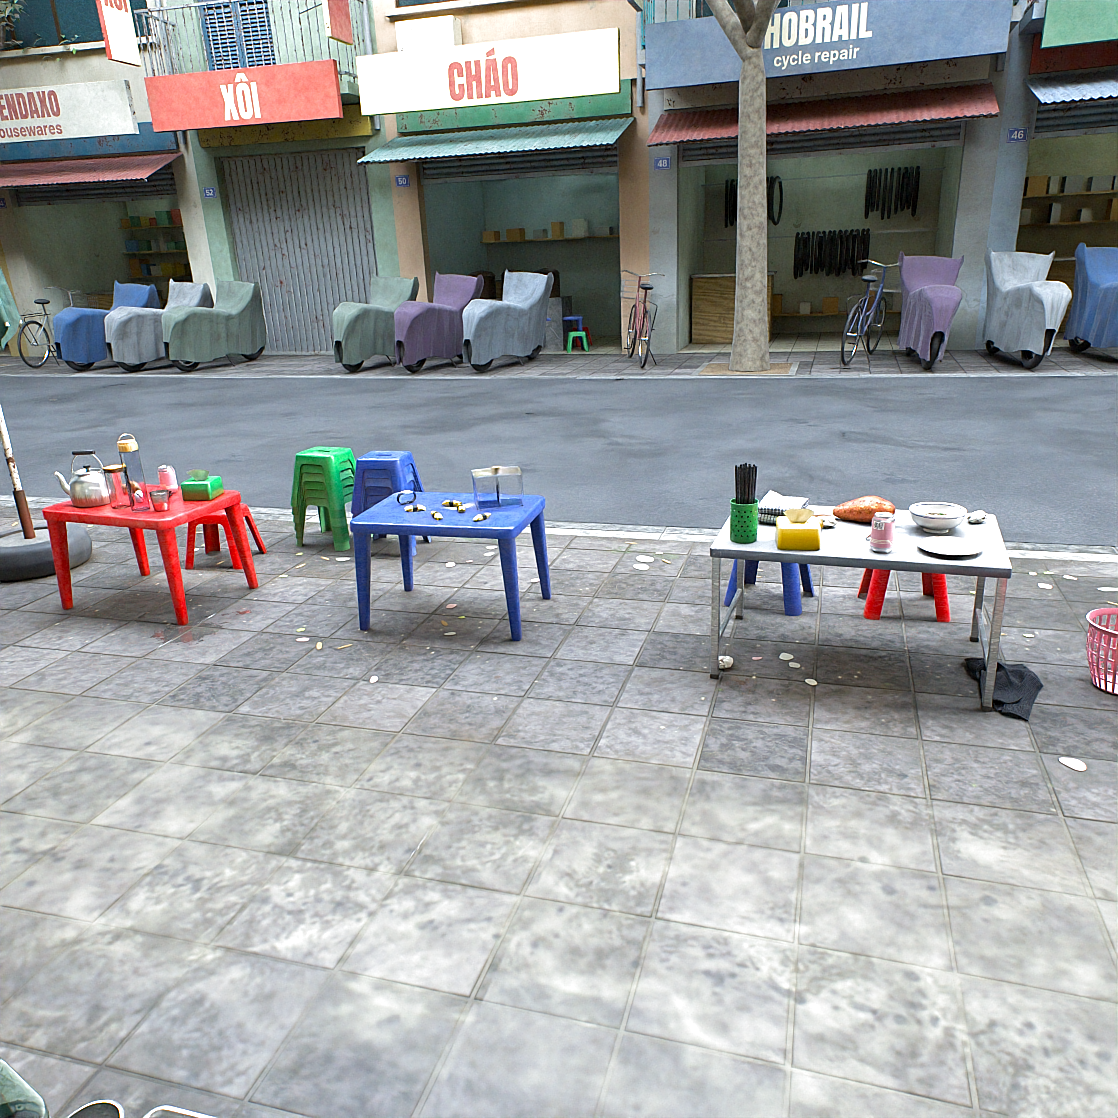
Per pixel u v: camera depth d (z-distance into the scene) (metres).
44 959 1.929
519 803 2.372
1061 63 9.606
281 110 11.289
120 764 2.653
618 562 4.151
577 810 2.335
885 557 2.703
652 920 1.953
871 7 9.210
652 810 2.322
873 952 1.842
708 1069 1.598
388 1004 1.765
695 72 9.840
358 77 10.887
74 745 2.772
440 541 4.563
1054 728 2.631
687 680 3.001
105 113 11.981
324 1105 1.568
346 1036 1.700
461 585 3.942
